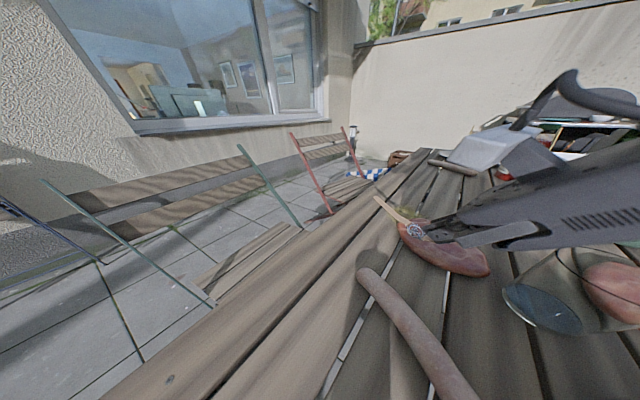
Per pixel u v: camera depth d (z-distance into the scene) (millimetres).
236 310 196
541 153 118
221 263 546
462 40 1726
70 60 772
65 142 846
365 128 2758
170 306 792
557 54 1495
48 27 708
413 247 266
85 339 681
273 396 137
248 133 1563
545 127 435
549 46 1493
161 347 657
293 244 621
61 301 815
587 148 1300
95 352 644
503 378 146
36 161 806
